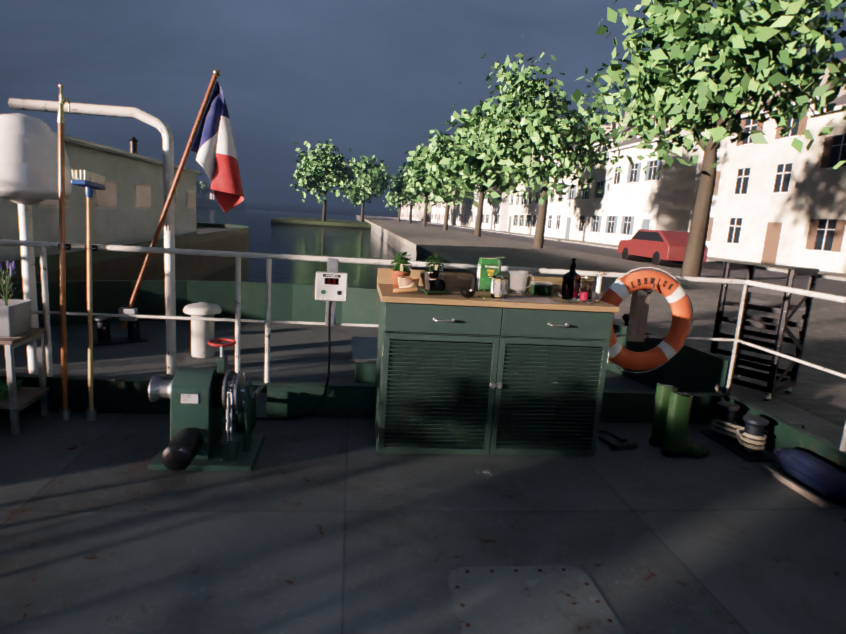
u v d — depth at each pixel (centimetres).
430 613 173.8
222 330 548.1
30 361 350.5
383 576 190.3
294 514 225.6
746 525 239.0
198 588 178.0
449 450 290.7
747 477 287.4
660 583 195.7
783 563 212.1
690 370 403.4
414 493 249.3
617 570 201.9
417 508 236.6
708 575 201.9
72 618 161.2
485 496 250.7
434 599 180.4
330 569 192.2
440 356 280.8
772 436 322.3
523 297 296.4
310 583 184.2
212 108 296.5
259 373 414.6
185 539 203.6
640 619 176.8
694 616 179.6
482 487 259.0
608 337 289.1
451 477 267.1
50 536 199.4
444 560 201.5
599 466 290.0
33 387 306.0
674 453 306.1
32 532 201.0
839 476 262.6
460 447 292.7
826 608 186.9
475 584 188.8
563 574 197.2
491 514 235.5
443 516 231.5
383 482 257.7
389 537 213.8
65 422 301.0
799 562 213.3
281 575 187.3
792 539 229.7
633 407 356.6
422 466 277.0
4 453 260.3
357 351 422.1
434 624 169.2
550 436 297.2
